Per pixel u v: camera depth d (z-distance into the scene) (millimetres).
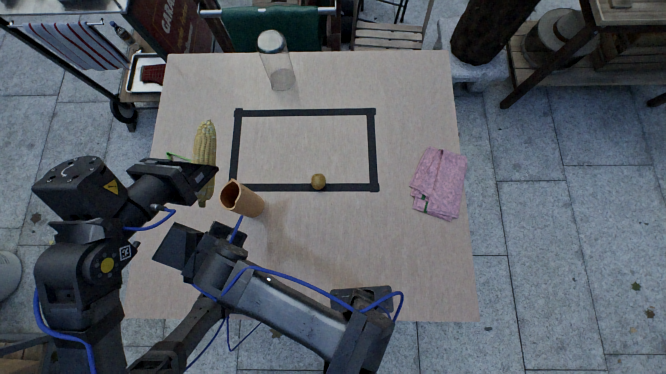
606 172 1663
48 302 293
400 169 859
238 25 973
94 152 1778
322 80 944
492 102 1796
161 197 409
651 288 1497
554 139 1723
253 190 854
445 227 812
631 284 1505
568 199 1627
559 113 1765
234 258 360
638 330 1449
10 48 1997
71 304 293
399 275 782
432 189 816
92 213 317
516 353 1436
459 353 1443
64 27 1026
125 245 343
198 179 475
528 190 1646
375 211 828
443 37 1621
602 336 1446
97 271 302
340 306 756
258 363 1455
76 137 1808
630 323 1458
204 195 534
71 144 1796
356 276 784
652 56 1482
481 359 1433
